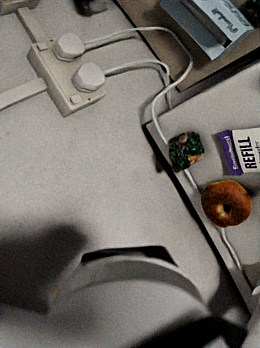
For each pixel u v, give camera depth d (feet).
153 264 0.372
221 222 1.550
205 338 0.202
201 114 1.387
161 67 2.146
